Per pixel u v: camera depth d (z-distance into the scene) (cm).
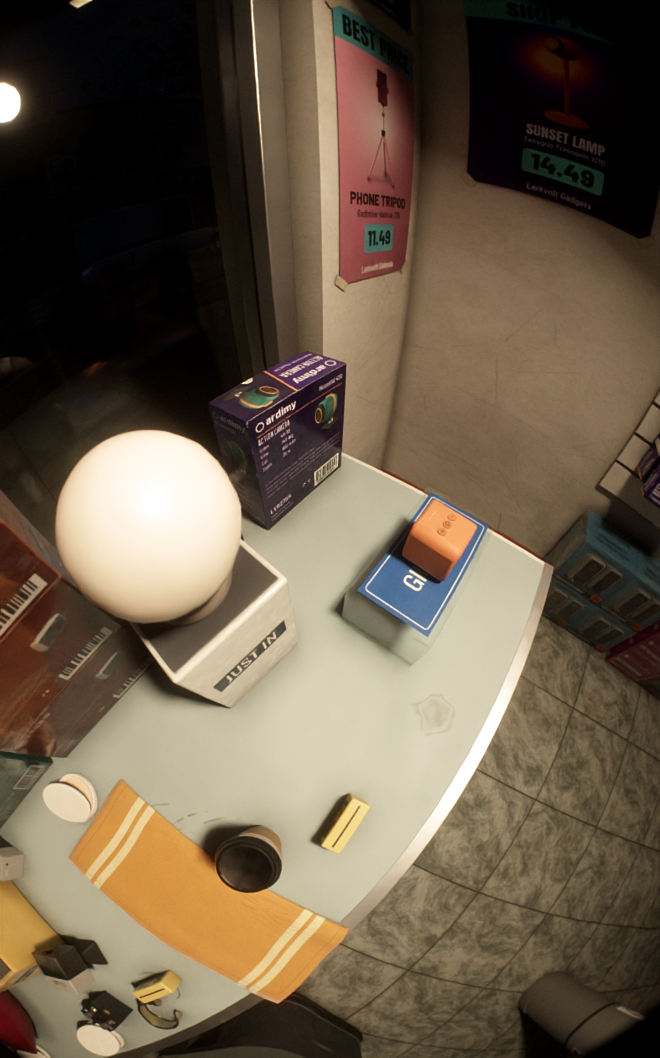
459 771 33.2
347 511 57.2
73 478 16.3
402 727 37.4
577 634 91.0
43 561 22.1
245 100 17.7
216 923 21.7
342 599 48.1
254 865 21.1
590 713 75.9
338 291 50.2
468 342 71.2
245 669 33.8
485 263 52.5
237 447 43.2
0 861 18.2
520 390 70.8
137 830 29.0
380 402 92.7
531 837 57.1
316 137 24.0
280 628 34.4
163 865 26.4
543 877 47.2
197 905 23.2
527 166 27.1
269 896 24.7
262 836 25.1
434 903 50.3
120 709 39.0
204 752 36.3
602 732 71.0
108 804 30.4
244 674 34.7
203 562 18.1
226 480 20.8
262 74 13.4
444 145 33.0
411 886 54.9
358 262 48.6
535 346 59.7
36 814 27.8
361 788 33.3
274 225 37.1
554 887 43.5
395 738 36.7
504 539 52.7
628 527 69.1
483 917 43.7
